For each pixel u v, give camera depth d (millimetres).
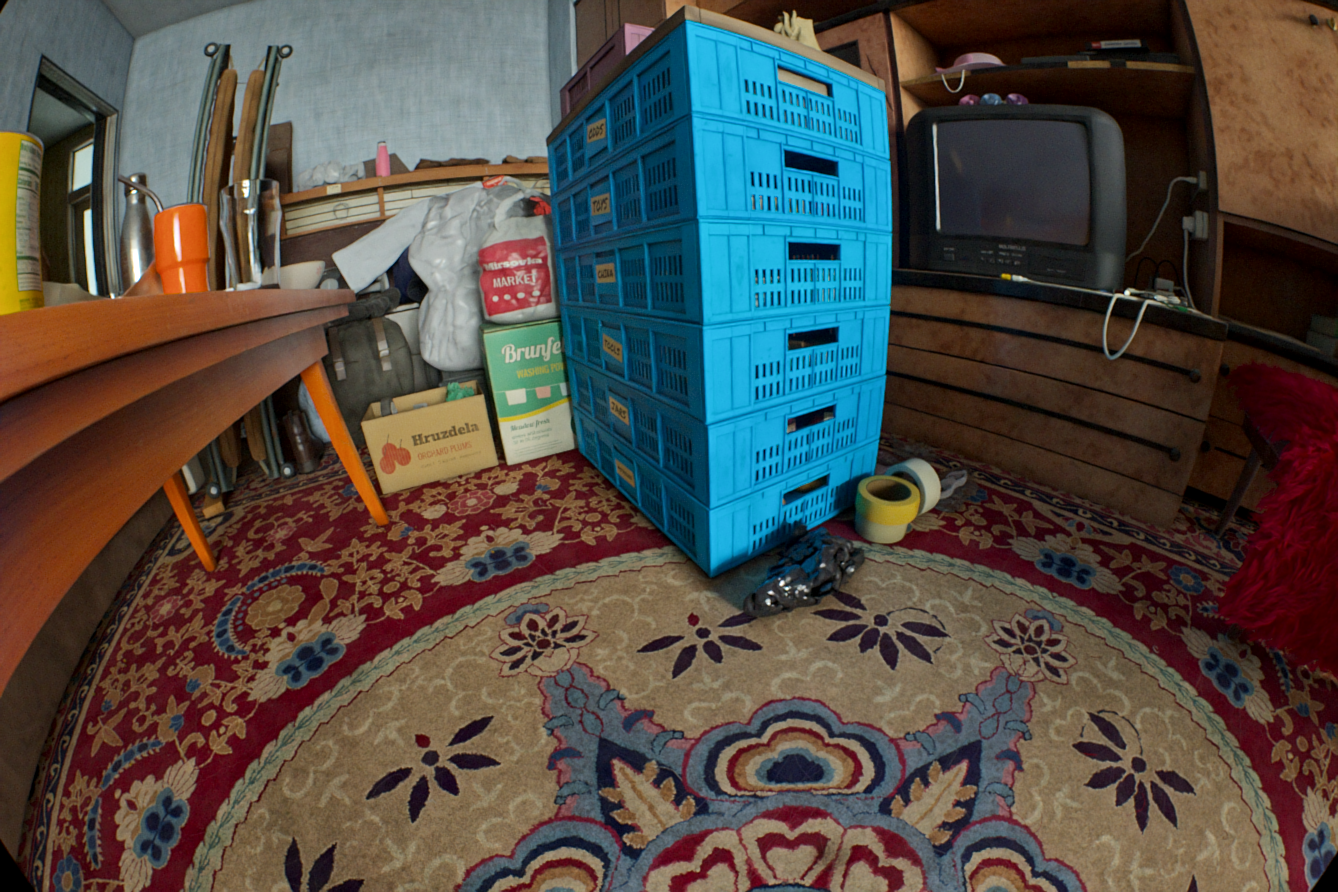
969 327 889
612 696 468
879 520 681
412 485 1002
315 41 1391
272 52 659
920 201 957
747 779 356
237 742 302
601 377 867
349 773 322
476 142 2199
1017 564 591
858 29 968
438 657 513
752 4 1265
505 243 959
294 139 1569
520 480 1021
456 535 803
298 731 353
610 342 783
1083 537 609
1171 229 675
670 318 585
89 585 334
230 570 631
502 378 1033
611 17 1647
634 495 875
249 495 958
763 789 343
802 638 534
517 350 1031
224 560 659
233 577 613
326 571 672
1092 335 646
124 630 380
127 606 438
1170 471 536
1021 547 628
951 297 907
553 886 249
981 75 776
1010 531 675
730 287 520
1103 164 579
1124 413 615
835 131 538
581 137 712
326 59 1483
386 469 957
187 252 191
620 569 701
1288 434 193
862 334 681
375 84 1722
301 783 288
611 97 576
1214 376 426
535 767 373
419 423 974
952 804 280
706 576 674
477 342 1194
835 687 452
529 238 997
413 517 867
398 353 1314
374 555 731
